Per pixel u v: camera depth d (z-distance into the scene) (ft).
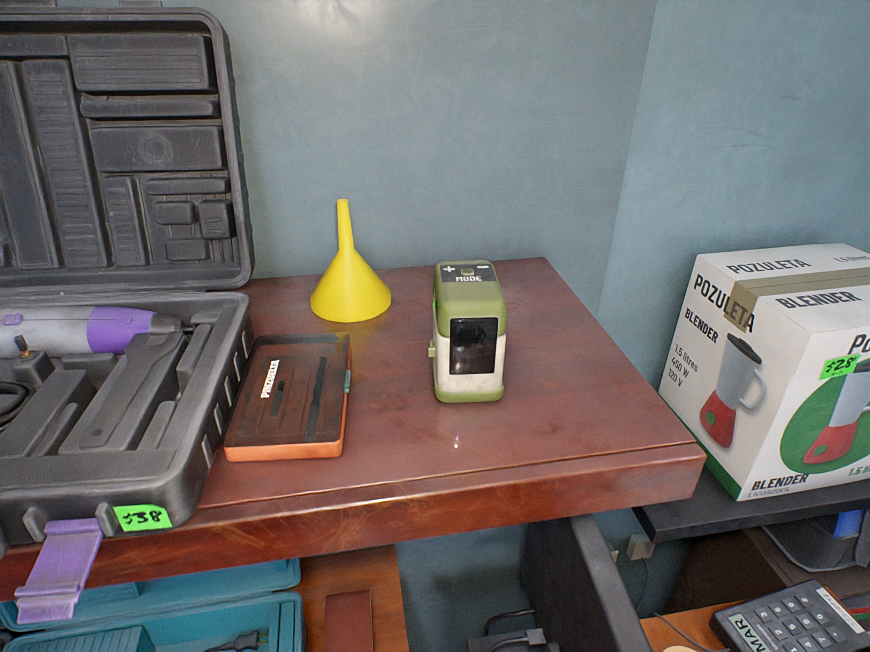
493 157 2.301
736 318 2.580
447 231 2.442
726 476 2.771
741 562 3.866
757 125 2.650
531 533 2.341
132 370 1.550
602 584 1.633
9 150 1.805
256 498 1.372
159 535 1.295
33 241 1.895
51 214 1.896
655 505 2.707
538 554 2.244
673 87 2.480
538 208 2.461
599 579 1.646
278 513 1.336
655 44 2.367
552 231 2.535
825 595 2.770
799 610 2.700
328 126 2.122
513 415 1.638
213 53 1.797
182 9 1.657
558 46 2.116
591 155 2.373
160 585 2.924
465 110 2.181
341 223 2.024
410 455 1.498
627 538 4.307
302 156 2.164
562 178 2.406
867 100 2.683
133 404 1.440
